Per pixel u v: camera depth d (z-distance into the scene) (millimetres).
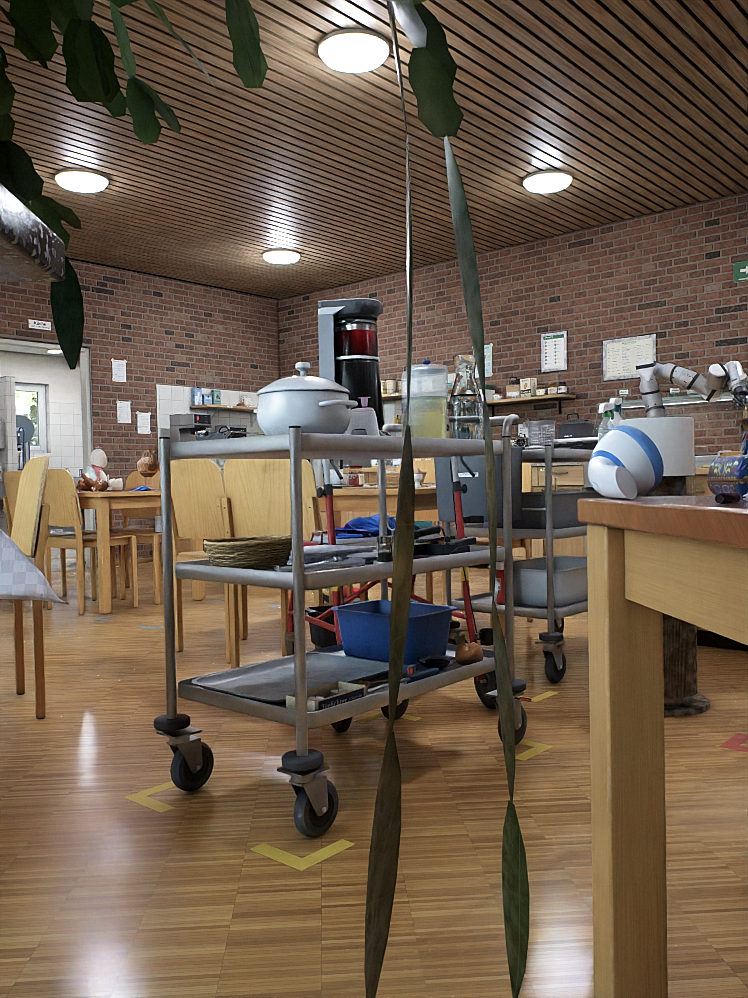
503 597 3355
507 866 434
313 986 1308
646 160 5749
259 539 2268
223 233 7221
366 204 6558
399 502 291
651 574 841
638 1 3817
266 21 3918
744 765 2254
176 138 5242
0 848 1833
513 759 416
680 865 1686
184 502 3809
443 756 2379
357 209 6658
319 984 1312
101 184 5838
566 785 2136
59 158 5498
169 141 5263
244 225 7009
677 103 4876
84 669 3611
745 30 4087
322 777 1847
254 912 1537
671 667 2757
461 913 1518
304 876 1673
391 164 5724
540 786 2133
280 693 2064
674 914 1499
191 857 1769
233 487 3383
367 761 2350
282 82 4518
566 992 1279
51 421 11749
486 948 1403
